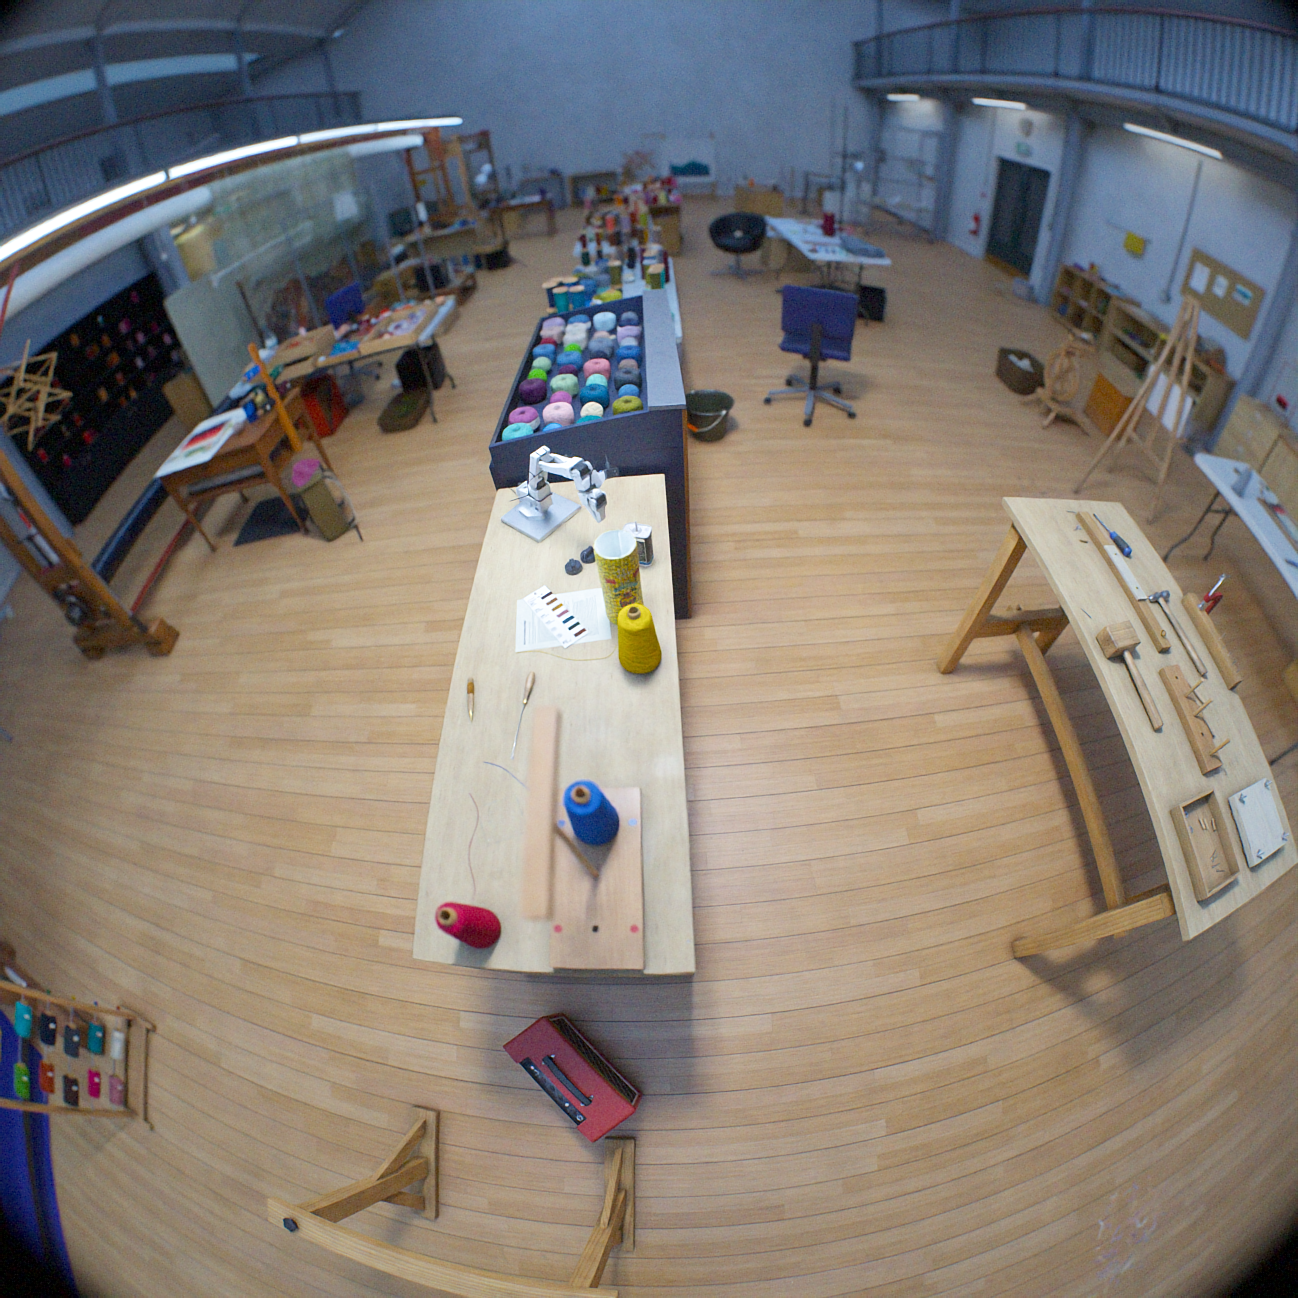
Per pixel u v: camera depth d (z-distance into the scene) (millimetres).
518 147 9115
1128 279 3837
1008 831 1619
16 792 1767
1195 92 2109
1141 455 3088
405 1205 810
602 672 1248
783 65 7475
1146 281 3562
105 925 1388
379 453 3459
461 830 1023
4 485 1301
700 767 1917
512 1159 1059
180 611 2658
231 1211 682
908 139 7380
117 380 4071
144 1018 1156
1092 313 4354
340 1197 609
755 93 8136
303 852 1734
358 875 1687
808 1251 785
